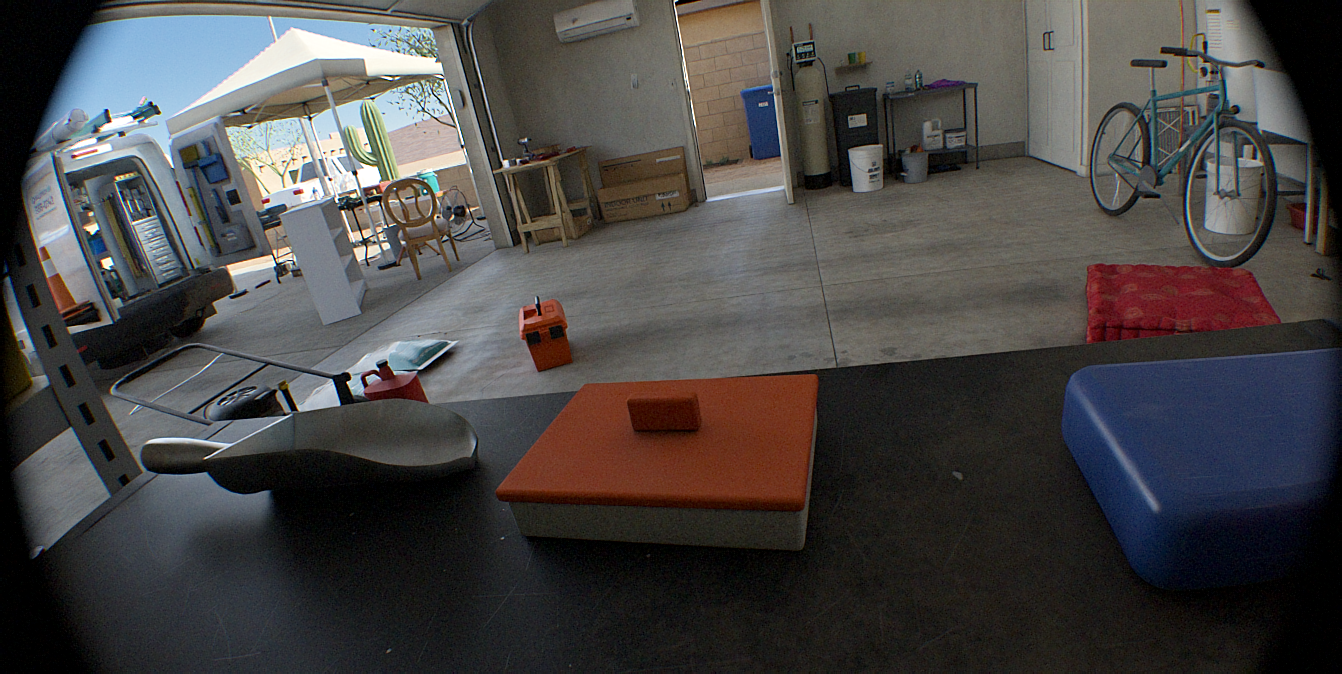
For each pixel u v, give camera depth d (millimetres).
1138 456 161
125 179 4295
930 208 4187
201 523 291
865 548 198
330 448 330
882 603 176
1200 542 138
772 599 186
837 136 5354
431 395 2736
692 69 8709
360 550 248
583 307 3552
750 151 8836
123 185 4486
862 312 2676
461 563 230
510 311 3769
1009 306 2438
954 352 2167
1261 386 173
